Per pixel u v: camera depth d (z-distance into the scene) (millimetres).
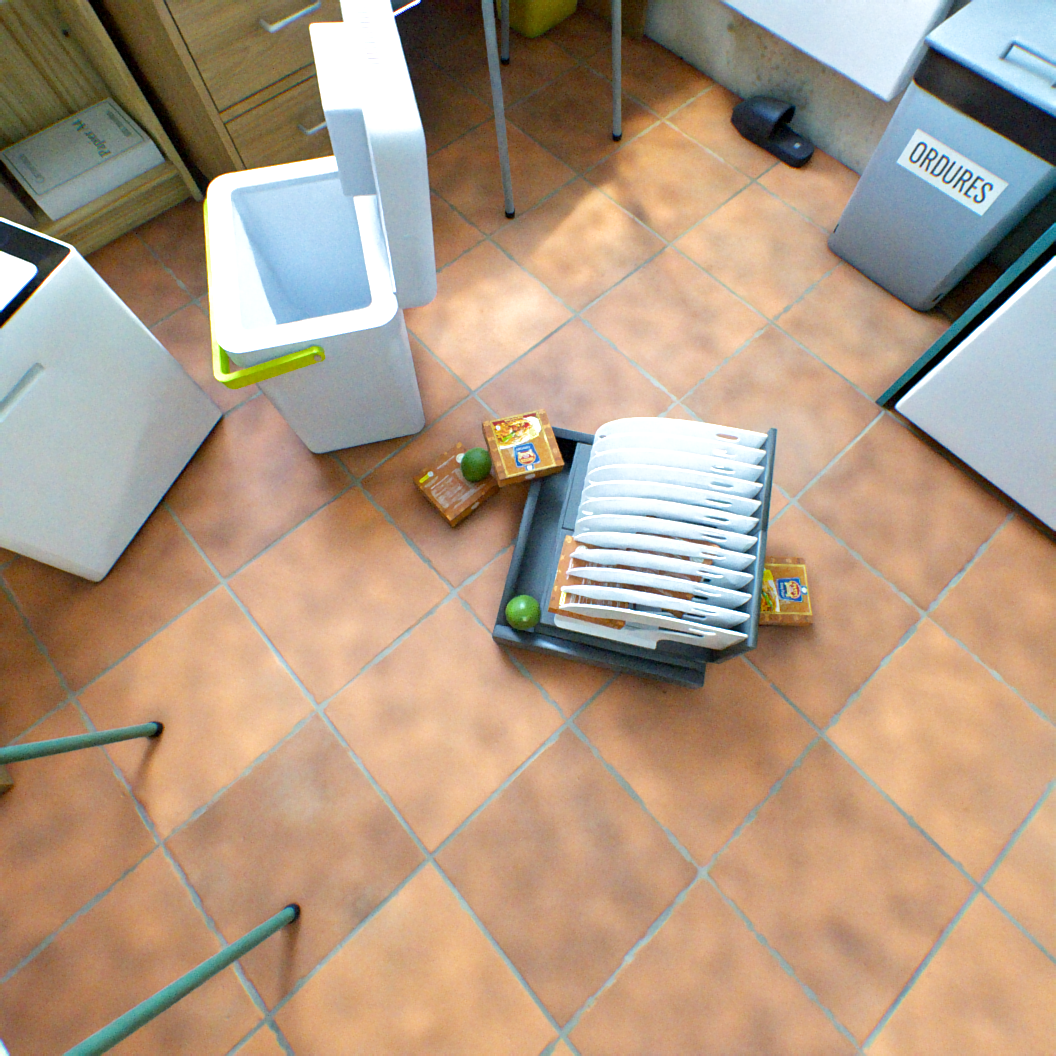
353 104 754
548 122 1589
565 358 1316
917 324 1350
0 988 903
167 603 1117
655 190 1500
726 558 888
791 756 1022
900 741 1030
